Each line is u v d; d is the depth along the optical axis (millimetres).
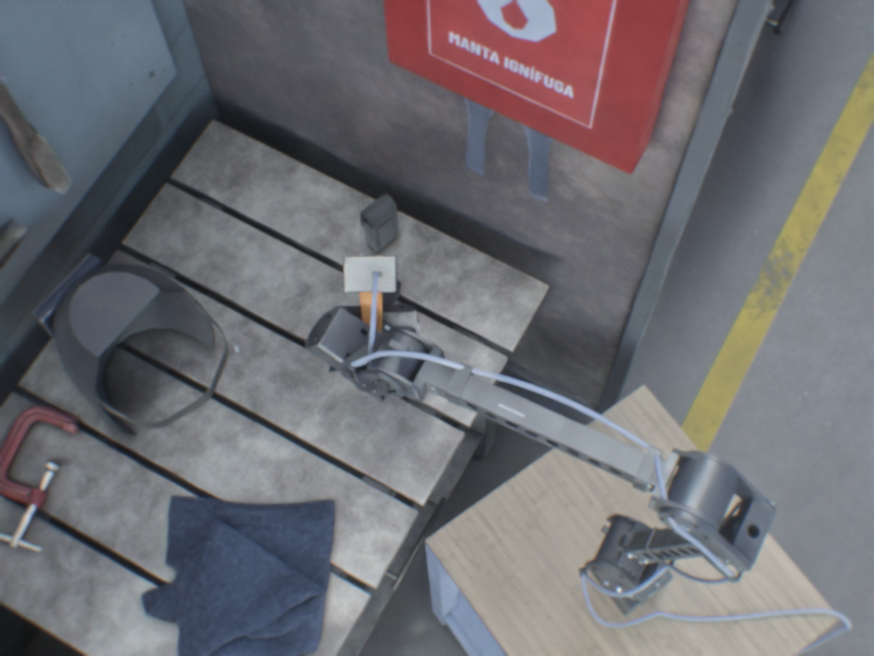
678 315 2857
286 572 1761
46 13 1573
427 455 1857
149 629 1763
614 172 1680
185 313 1888
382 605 2432
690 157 1529
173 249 1999
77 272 1770
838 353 2814
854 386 2782
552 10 1350
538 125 1573
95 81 1749
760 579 1901
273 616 1727
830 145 3025
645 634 1872
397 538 1808
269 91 2027
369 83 1825
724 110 1411
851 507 2675
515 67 1485
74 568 1799
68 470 1857
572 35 1370
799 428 2746
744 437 2740
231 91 2105
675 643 1866
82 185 1849
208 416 1887
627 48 1340
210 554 1759
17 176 1684
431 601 2611
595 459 1420
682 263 2909
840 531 2655
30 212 1755
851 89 3087
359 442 1866
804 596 1890
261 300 1961
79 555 1807
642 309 1970
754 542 1417
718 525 1374
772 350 2819
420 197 2076
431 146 1895
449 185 1979
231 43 1949
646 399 2018
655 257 1798
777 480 2701
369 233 1929
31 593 1786
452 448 1860
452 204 2034
